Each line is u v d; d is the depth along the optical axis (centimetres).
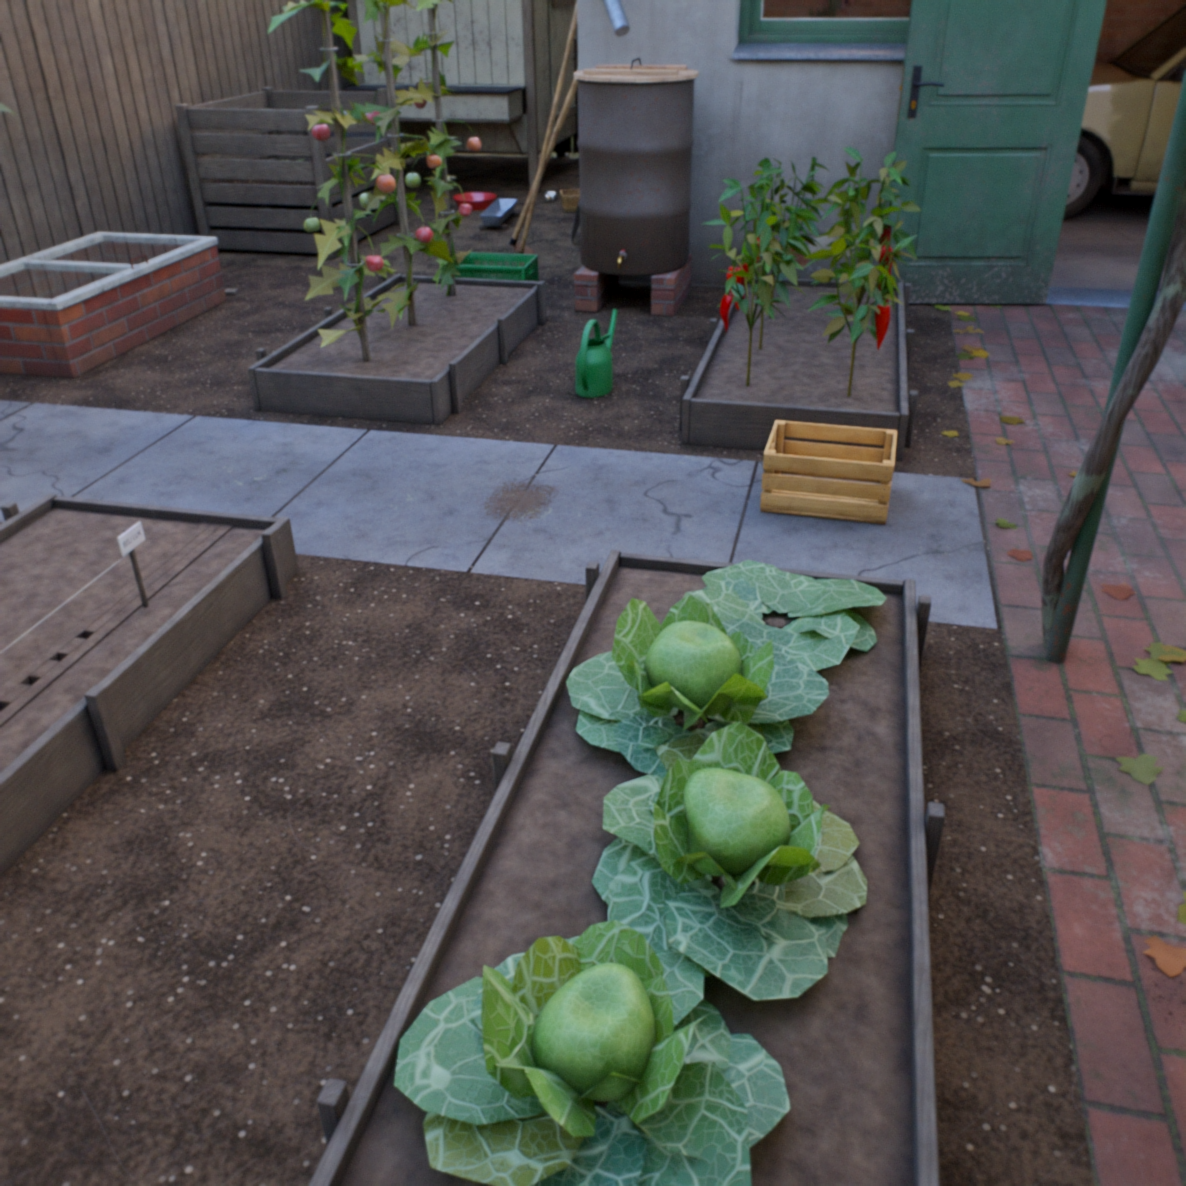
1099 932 198.3
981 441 401.5
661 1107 136.5
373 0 410.6
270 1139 164.9
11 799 213.5
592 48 553.0
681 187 530.3
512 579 314.8
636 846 191.9
